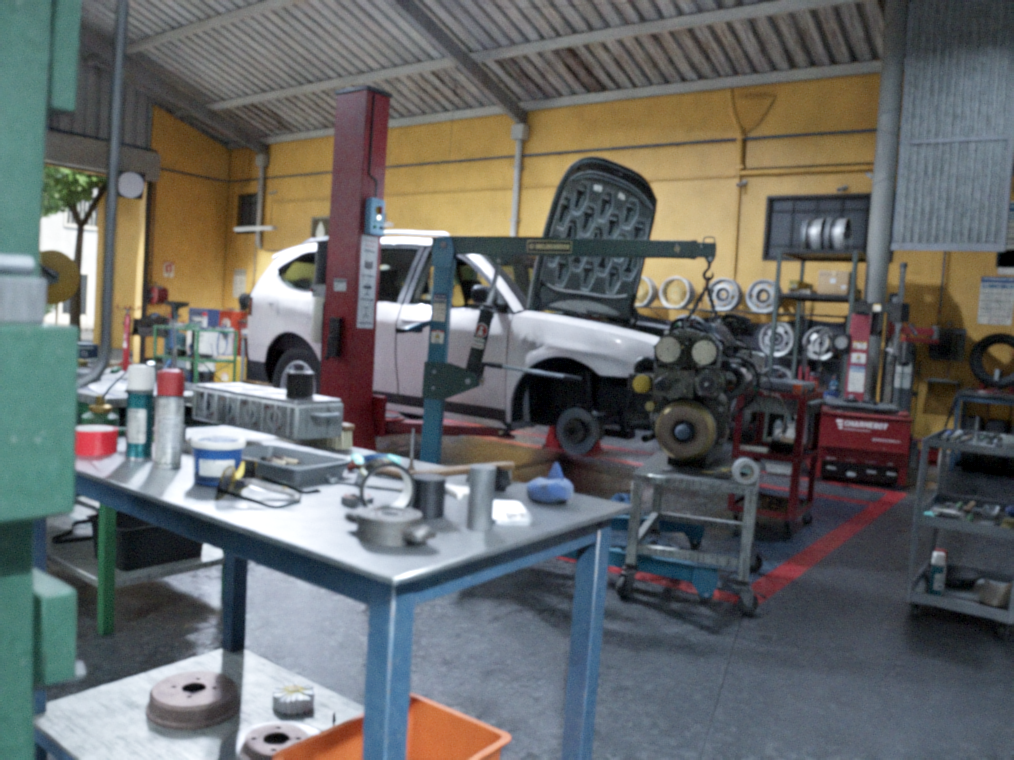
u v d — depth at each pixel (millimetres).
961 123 7642
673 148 10904
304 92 13345
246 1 11322
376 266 5550
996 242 7492
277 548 1304
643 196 6501
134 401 1750
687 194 10799
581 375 5709
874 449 7078
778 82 9991
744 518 3583
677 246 4101
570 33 10276
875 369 8126
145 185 15334
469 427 5796
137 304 15550
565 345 5276
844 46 9194
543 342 5383
